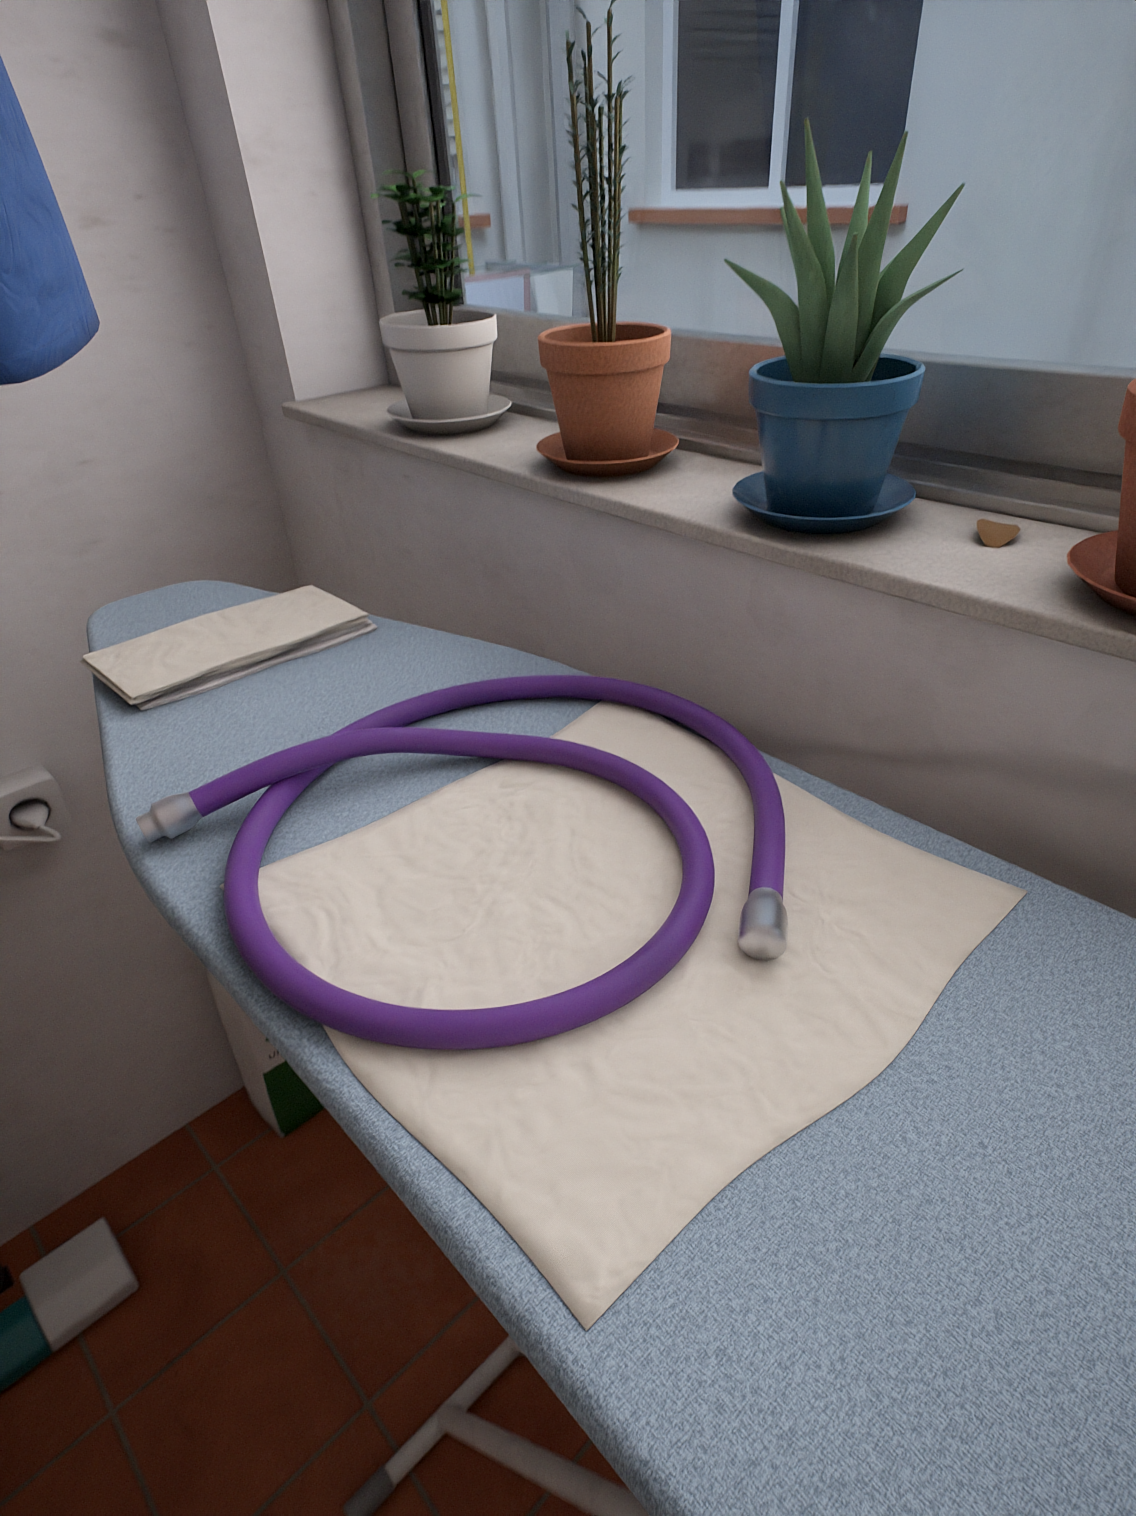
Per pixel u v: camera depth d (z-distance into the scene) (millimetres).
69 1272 1205
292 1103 1382
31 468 980
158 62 940
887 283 568
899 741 619
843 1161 358
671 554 705
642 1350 306
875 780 647
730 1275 324
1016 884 485
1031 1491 275
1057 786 551
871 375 596
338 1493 1042
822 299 567
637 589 748
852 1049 400
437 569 960
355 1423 1093
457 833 539
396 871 512
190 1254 1264
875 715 625
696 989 431
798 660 655
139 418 1031
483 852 524
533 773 589
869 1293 318
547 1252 332
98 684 723
